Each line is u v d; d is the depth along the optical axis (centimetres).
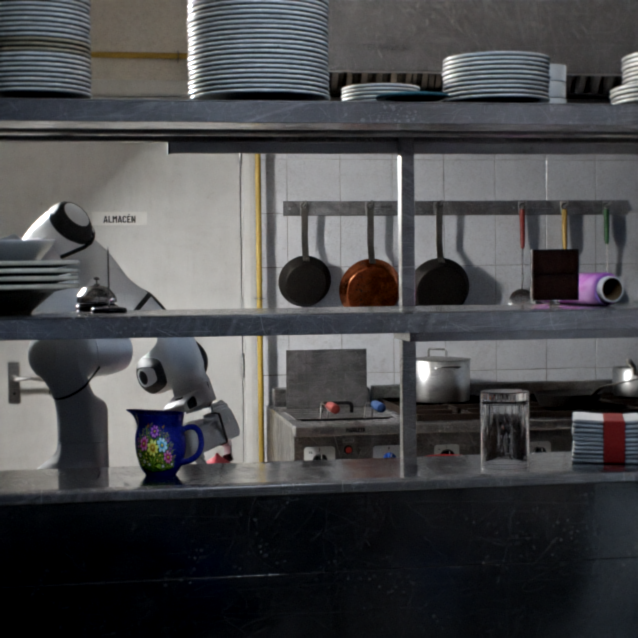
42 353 290.8
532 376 536.9
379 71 418.8
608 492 265.7
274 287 518.9
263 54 251.1
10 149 501.2
